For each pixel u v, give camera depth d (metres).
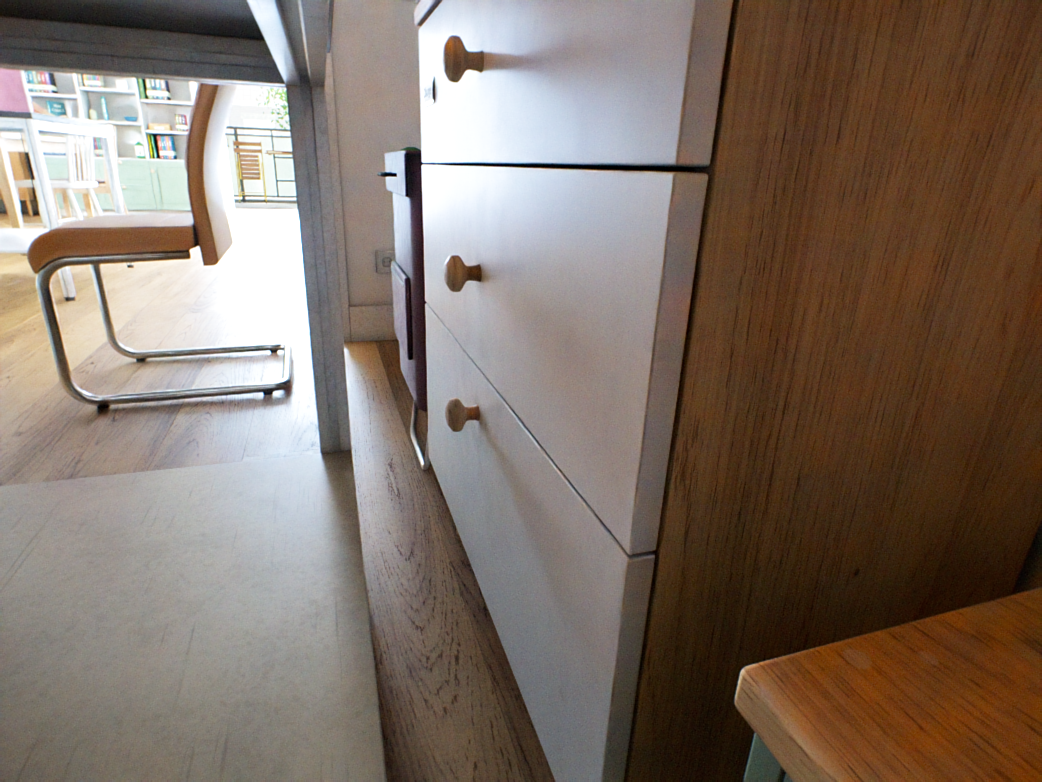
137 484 0.770
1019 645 0.247
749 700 0.227
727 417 0.313
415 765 0.666
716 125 0.258
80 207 6.293
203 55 0.673
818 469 0.350
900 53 0.269
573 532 0.404
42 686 0.474
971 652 0.242
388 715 0.725
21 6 0.561
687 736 0.402
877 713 0.213
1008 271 0.342
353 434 1.472
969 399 0.371
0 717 0.447
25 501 0.724
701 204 0.266
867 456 0.359
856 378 0.333
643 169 0.927
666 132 0.261
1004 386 0.377
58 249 1.426
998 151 0.308
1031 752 0.200
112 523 0.687
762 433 0.325
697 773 0.421
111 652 0.509
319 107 0.716
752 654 0.393
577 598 0.407
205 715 0.454
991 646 0.246
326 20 0.374
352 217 2.093
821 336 0.314
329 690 0.480
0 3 0.553
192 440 1.411
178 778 0.408
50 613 0.549
